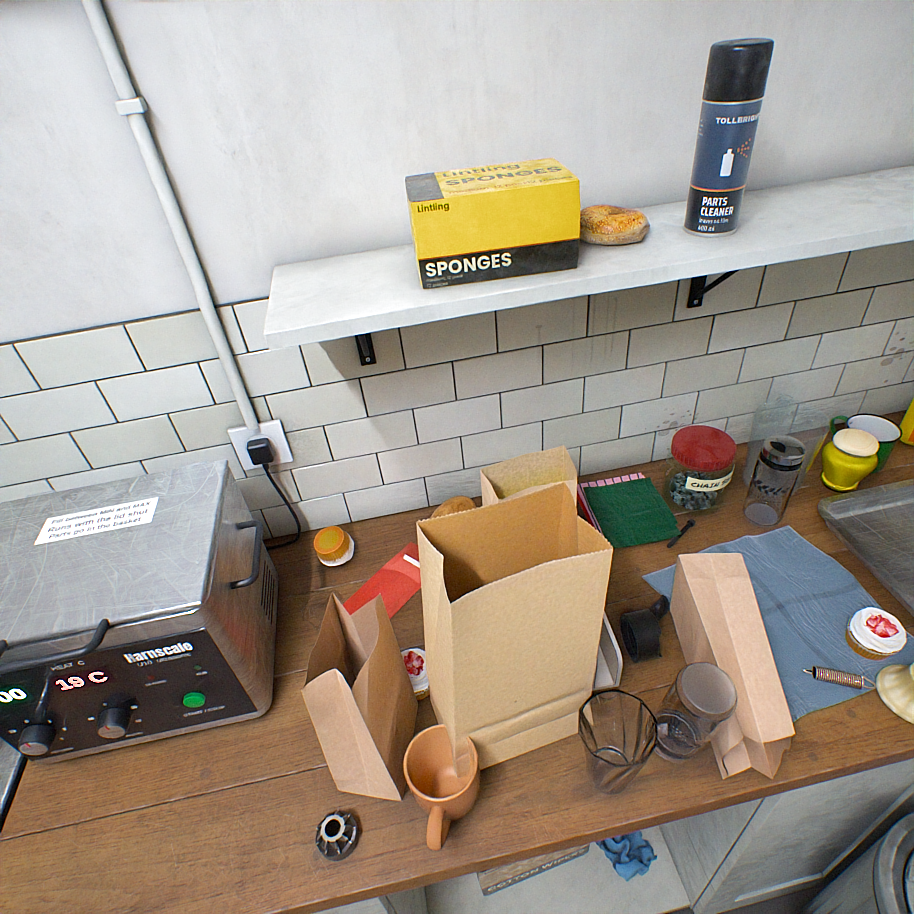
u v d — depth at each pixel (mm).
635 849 1308
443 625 565
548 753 746
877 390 1144
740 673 691
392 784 687
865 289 988
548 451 885
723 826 994
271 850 691
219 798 743
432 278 671
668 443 1129
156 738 793
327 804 725
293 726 808
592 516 1040
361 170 740
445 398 970
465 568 664
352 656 755
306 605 968
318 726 631
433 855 671
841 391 1128
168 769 778
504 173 669
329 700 616
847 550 943
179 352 836
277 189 736
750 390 1083
